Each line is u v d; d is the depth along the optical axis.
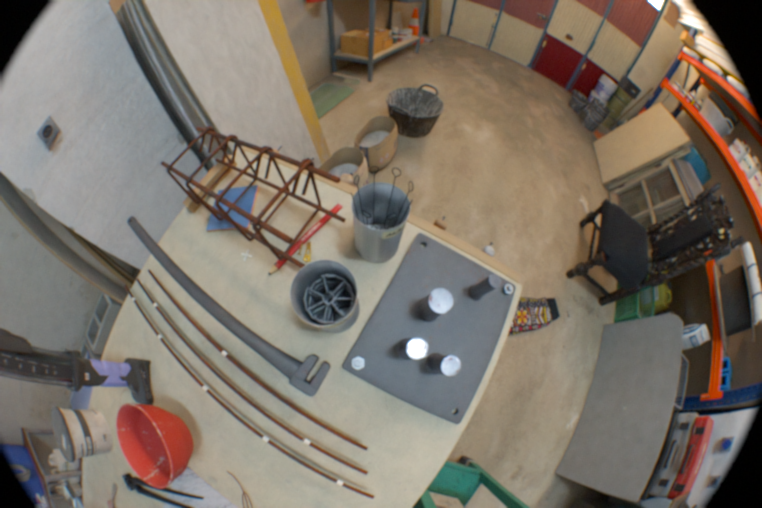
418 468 0.263
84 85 0.188
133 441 0.163
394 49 1.712
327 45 1.534
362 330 0.342
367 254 0.359
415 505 0.327
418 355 0.260
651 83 0.991
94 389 0.243
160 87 0.508
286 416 0.290
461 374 0.309
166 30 0.280
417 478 0.256
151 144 0.585
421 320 0.339
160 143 0.622
